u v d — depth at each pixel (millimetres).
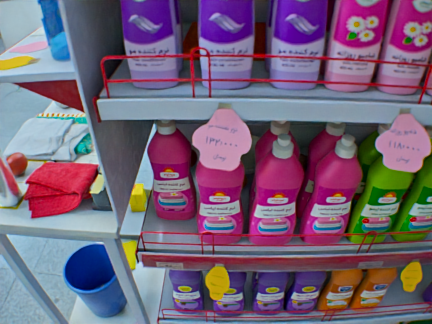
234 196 627
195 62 568
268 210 638
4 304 1413
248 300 964
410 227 654
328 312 902
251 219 672
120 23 627
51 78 469
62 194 713
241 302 874
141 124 822
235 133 474
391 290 953
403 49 423
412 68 439
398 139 464
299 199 733
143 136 844
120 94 481
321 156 640
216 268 688
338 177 577
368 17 399
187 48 623
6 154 852
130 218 1572
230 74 464
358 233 646
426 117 455
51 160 846
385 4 393
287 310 910
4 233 733
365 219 646
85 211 702
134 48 450
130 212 1603
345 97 463
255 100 458
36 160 847
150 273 1335
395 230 685
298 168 581
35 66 486
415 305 902
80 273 1179
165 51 451
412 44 416
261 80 450
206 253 710
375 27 408
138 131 794
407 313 894
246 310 938
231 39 431
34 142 869
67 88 511
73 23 425
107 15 553
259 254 704
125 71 547
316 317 906
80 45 453
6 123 2742
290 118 472
